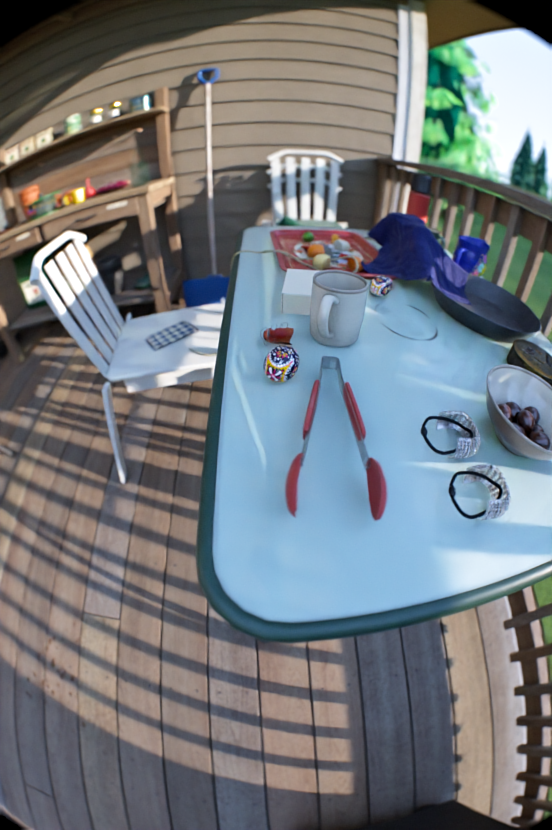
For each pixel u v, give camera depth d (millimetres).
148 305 2112
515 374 351
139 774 437
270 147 1298
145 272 1780
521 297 647
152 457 1196
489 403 314
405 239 624
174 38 610
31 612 740
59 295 1608
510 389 359
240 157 1334
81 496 1065
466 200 759
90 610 789
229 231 1705
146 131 1095
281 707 638
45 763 359
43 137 858
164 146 1172
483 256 618
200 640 768
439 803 327
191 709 621
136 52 634
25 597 771
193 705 630
